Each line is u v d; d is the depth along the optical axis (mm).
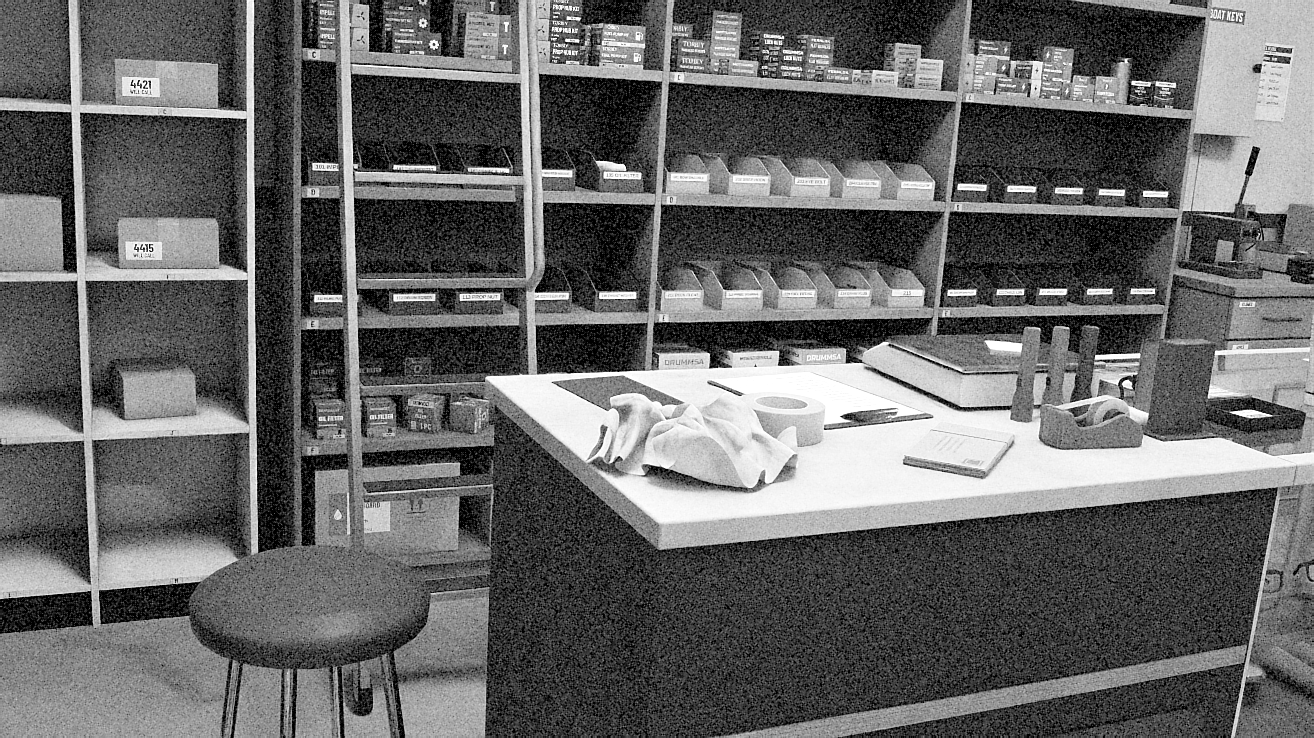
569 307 3521
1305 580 2953
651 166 3540
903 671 1651
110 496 3500
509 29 3287
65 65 3208
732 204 3623
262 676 2989
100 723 2722
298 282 3186
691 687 1522
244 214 3160
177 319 3464
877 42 4138
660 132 3483
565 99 3763
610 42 3406
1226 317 4281
